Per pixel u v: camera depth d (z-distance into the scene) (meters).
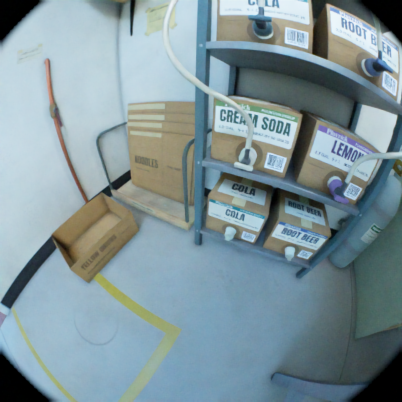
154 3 0.348
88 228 0.836
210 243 0.826
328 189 0.366
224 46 0.249
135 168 1.066
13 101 0.222
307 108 0.497
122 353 0.354
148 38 0.529
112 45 0.556
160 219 0.947
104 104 0.765
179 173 0.921
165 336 0.448
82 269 0.533
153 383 0.268
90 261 0.574
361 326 0.279
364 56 0.098
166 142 0.858
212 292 0.617
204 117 0.398
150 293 0.597
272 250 0.629
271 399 0.175
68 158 0.639
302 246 0.538
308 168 0.368
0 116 0.184
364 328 0.250
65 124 0.577
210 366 0.351
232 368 0.338
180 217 0.926
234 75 0.527
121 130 0.991
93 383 0.180
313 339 0.368
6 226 0.335
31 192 0.486
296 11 0.117
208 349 0.413
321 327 0.402
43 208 0.577
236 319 0.515
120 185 1.166
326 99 0.425
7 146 0.284
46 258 0.606
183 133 0.799
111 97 0.787
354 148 0.260
